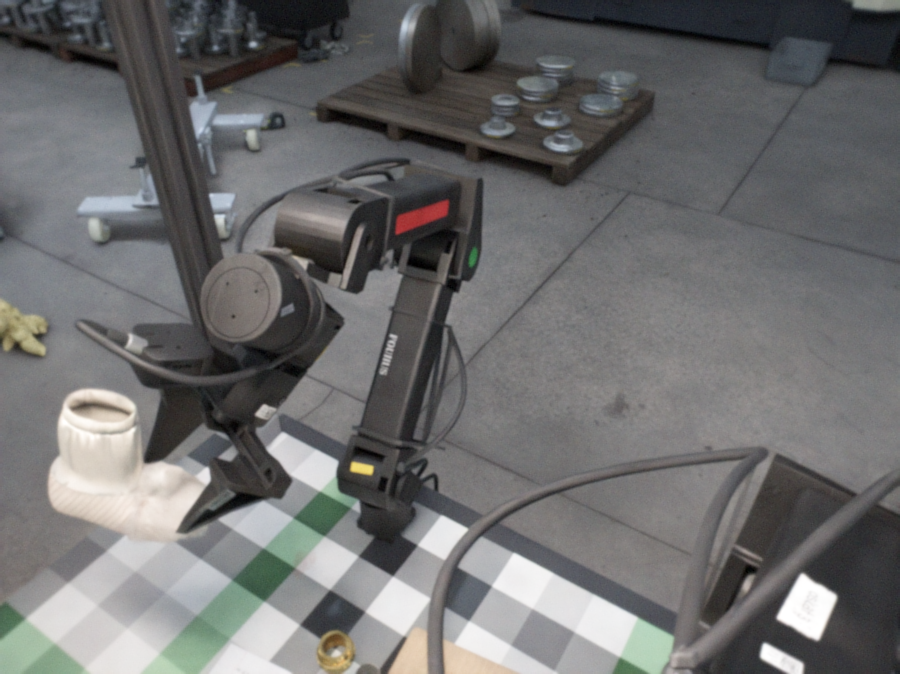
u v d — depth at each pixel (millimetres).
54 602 775
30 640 741
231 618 762
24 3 4926
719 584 389
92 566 811
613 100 3807
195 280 813
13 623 755
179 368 484
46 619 759
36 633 747
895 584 294
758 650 233
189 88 4218
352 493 768
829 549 306
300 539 841
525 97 3908
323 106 3898
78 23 4530
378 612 768
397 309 773
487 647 738
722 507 283
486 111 3798
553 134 3556
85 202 2865
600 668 721
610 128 3622
